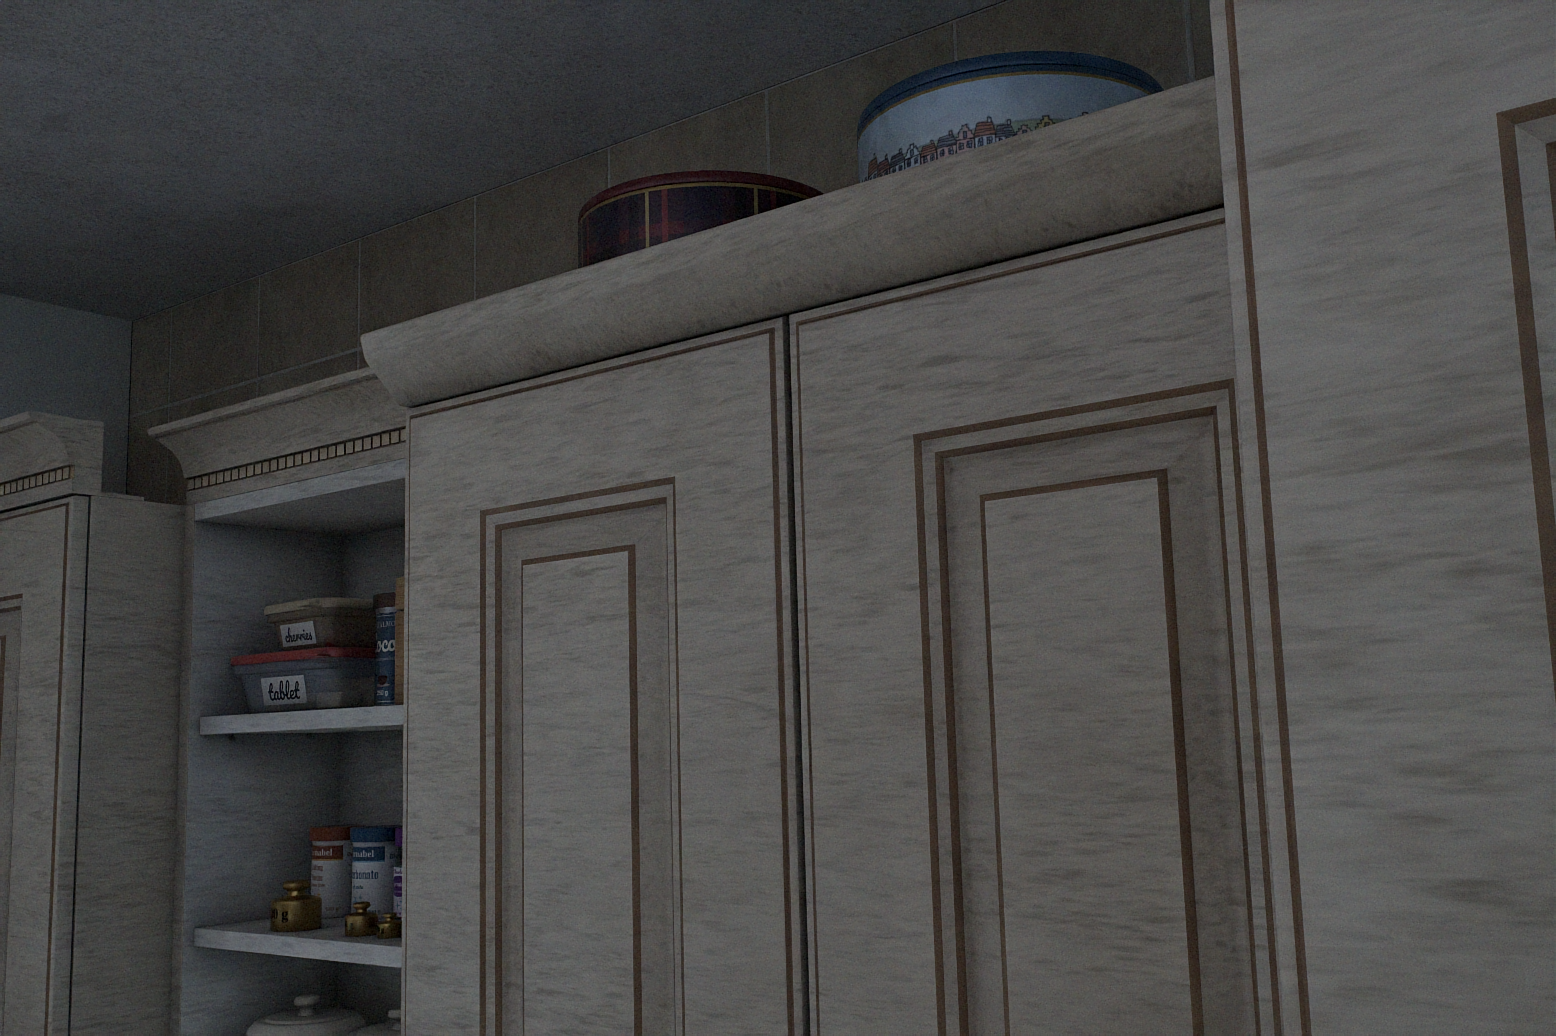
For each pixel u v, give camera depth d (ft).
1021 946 2.585
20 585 5.000
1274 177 1.580
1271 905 2.326
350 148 4.956
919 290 2.851
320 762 5.397
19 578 5.009
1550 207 1.423
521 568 3.462
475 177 5.237
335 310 5.859
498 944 3.404
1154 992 2.431
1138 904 2.462
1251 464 1.572
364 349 3.701
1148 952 2.444
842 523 2.901
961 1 4.088
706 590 3.099
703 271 3.055
